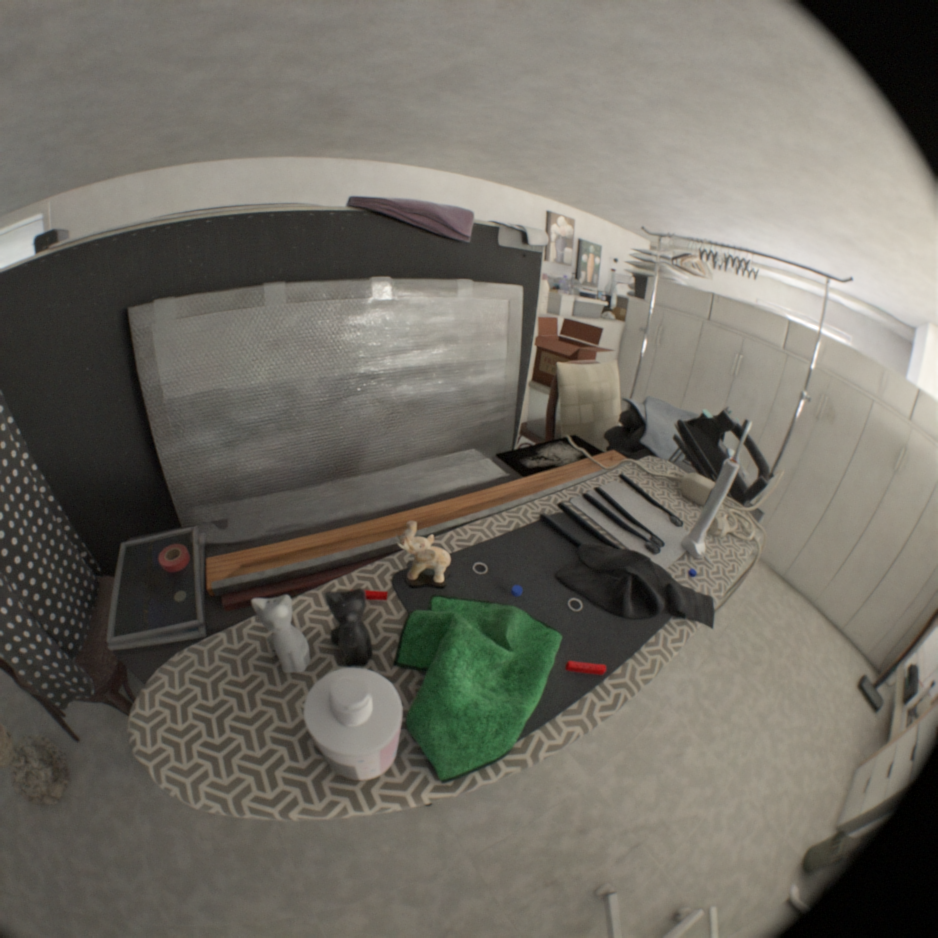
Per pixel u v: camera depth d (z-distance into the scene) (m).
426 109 1.101
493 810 0.685
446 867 0.539
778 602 1.092
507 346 1.049
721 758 0.597
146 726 0.259
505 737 0.263
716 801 0.466
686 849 0.368
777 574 1.253
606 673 0.319
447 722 0.270
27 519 0.511
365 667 0.355
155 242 0.601
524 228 0.915
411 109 1.110
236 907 0.378
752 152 0.540
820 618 0.885
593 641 0.360
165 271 0.644
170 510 0.931
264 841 0.588
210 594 0.555
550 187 2.130
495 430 1.163
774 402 1.223
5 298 0.473
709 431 0.675
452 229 0.815
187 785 0.215
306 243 0.744
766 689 0.740
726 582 0.403
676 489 0.642
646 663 0.322
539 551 0.505
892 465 0.515
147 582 0.570
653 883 0.315
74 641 0.570
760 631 0.994
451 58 0.669
